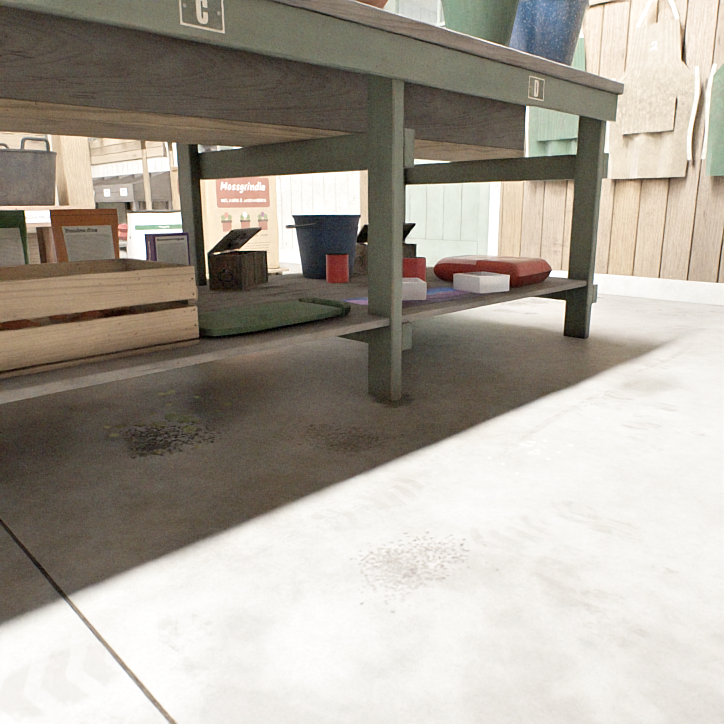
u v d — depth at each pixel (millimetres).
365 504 1054
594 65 3290
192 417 1492
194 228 2142
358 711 622
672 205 3139
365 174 4608
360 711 622
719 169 2912
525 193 3710
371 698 639
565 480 1140
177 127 1432
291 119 1649
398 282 1538
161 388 1730
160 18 999
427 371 1888
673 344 2226
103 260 1397
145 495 1091
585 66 3324
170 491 1106
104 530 974
